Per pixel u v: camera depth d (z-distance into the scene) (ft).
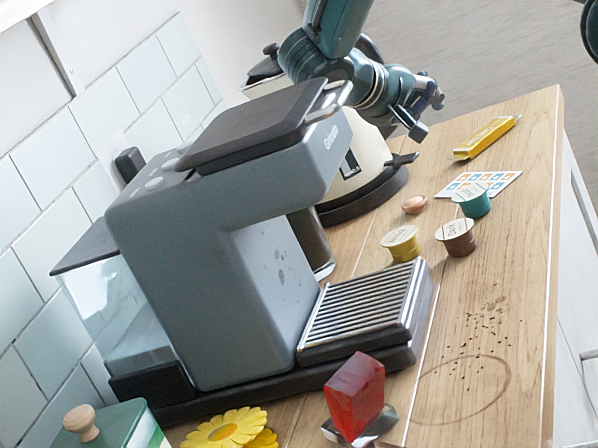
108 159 4.264
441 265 3.783
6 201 3.600
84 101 4.231
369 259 4.102
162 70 4.919
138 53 4.755
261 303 3.228
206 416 3.517
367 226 4.416
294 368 3.337
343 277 4.054
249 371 3.335
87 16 4.494
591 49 3.097
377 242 4.218
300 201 3.019
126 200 3.200
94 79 4.400
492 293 3.436
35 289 3.614
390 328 3.187
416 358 3.188
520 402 2.829
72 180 3.995
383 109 3.979
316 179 2.989
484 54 6.908
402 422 2.985
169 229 3.162
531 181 4.109
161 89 4.856
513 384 2.919
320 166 3.014
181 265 3.211
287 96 3.224
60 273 3.381
